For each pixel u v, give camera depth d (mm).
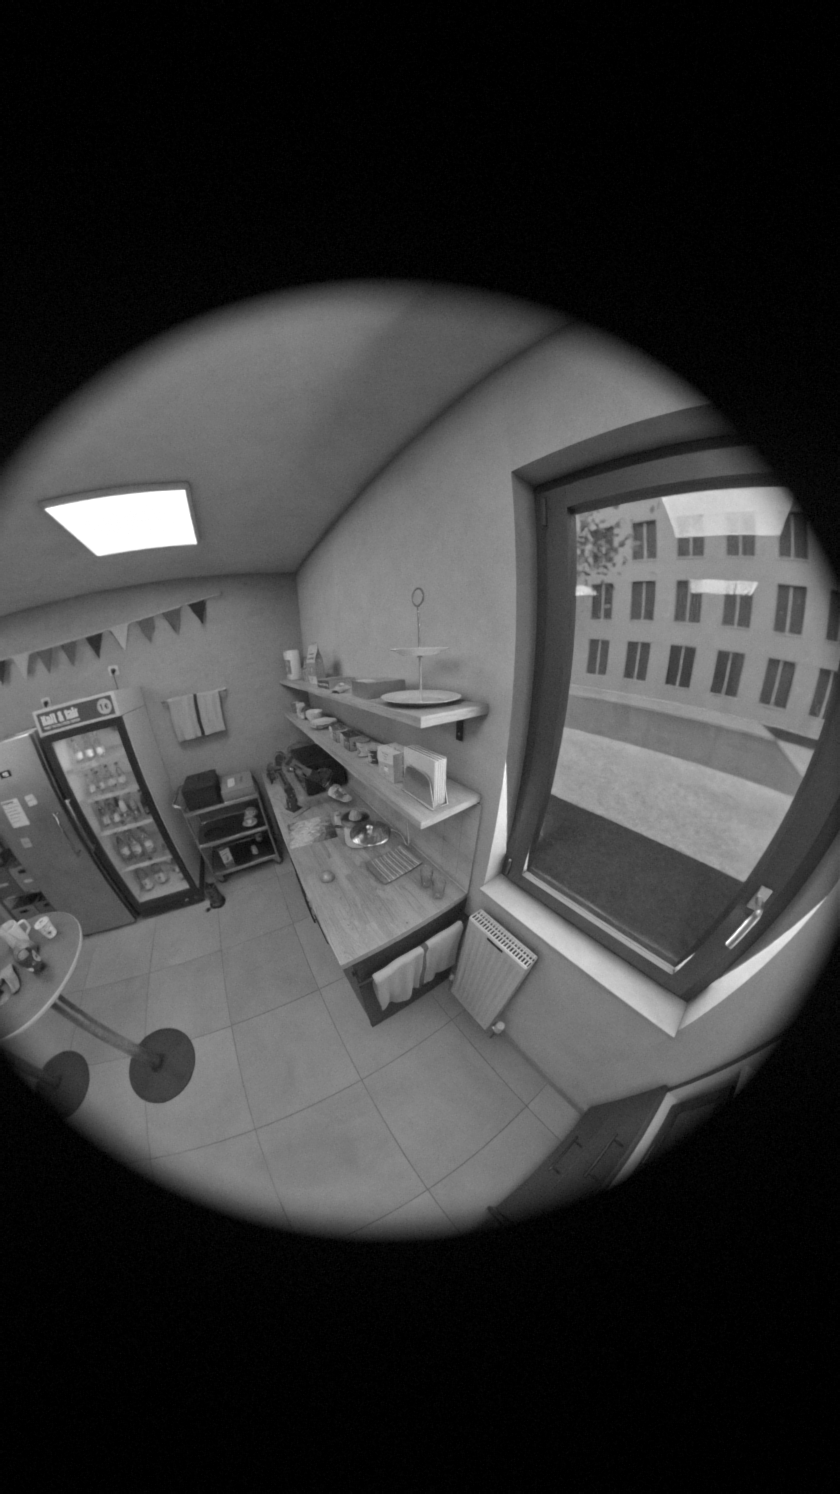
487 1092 808
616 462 334
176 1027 1044
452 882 1156
